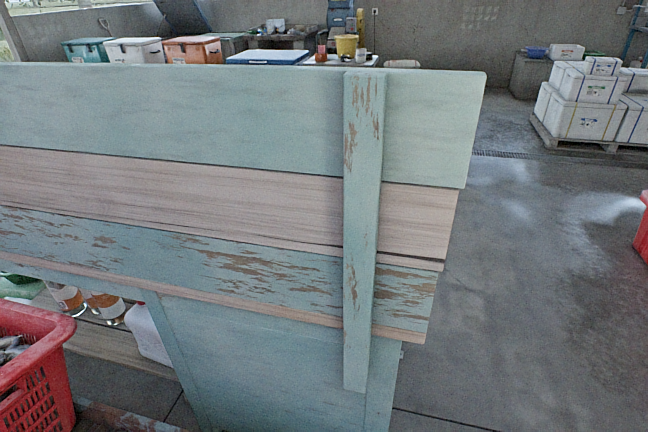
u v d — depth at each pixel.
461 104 0.421
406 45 5.167
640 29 4.118
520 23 4.667
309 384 0.891
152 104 0.532
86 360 1.534
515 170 2.940
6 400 0.704
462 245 2.135
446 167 0.467
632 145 3.084
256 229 0.613
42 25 3.928
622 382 1.382
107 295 1.281
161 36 5.746
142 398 1.386
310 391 0.907
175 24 5.657
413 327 0.642
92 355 1.249
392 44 5.209
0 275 1.573
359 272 0.571
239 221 0.613
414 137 0.457
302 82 0.456
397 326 0.652
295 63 3.397
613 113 3.014
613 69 2.905
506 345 1.545
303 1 5.206
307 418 0.989
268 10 5.394
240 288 0.709
